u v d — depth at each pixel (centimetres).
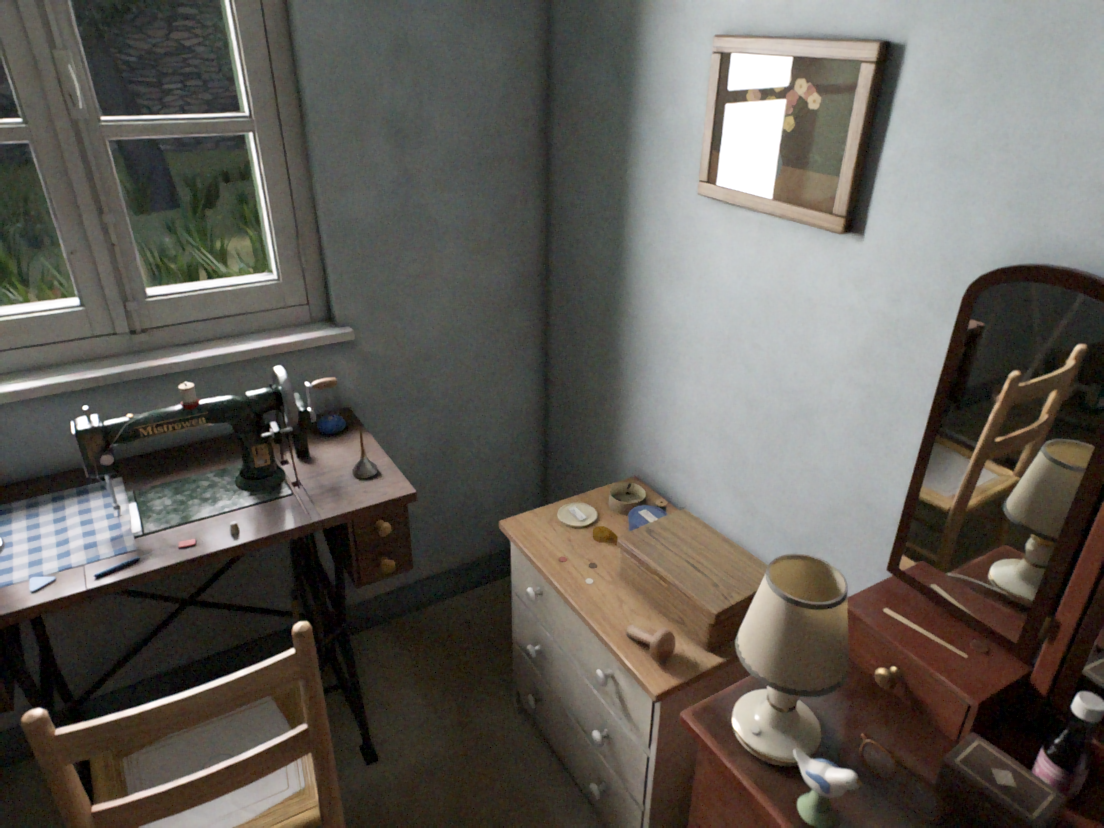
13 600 133.7
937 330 117.0
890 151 116.9
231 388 182.3
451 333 207.3
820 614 96.9
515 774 190.6
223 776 114.3
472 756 194.9
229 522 154.0
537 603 176.3
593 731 159.4
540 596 173.8
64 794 103.8
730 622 142.4
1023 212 102.8
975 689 110.4
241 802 134.2
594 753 168.2
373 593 230.1
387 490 164.8
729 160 142.7
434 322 203.2
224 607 196.0
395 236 187.9
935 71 108.6
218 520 154.5
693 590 143.7
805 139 127.2
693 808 126.2
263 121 168.3
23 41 143.3
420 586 237.7
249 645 213.8
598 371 203.4
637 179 170.4
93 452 144.6
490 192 196.4
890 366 125.5
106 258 162.6
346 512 157.6
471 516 237.9
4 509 157.1
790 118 128.8
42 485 165.0
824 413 139.7
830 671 100.0
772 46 128.3
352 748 196.7
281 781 137.8
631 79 164.5
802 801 102.6
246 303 182.0
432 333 204.3
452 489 229.6
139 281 168.5
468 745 197.7
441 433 219.1
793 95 127.2
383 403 205.2
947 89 107.7
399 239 188.8
